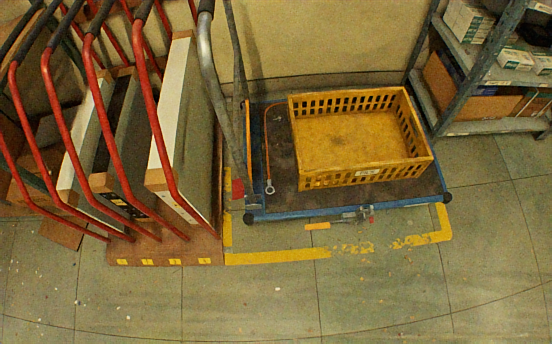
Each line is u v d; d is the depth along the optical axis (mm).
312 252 1130
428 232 1110
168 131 837
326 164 1079
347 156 1086
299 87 1505
